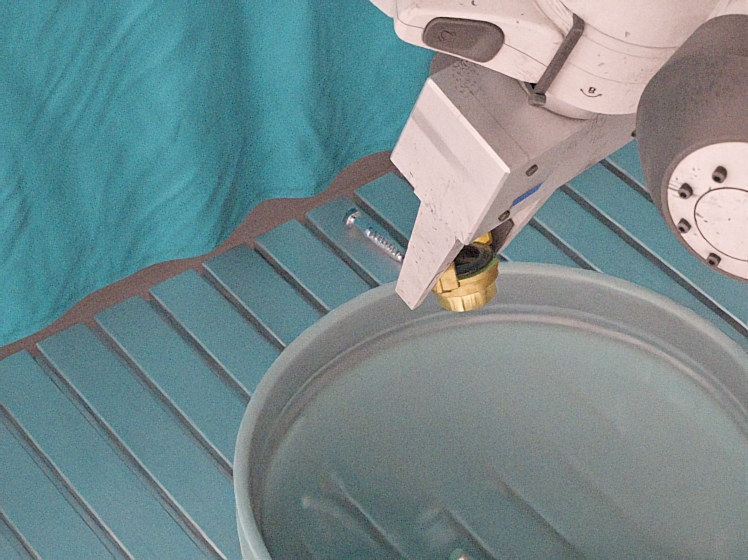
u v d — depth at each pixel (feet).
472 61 2.335
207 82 4.474
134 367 4.547
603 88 2.317
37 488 4.227
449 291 2.919
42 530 4.141
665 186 1.965
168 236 4.729
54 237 4.462
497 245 3.009
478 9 2.260
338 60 4.783
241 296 4.703
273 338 4.621
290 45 4.606
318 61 4.688
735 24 1.931
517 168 2.396
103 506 4.197
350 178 5.648
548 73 2.293
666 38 2.234
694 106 1.904
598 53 2.260
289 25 4.561
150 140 4.490
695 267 4.846
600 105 2.349
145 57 4.313
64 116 4.263
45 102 4.197
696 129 1.901
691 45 1.948
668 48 2.255
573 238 4.909
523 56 2.303
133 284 5.310
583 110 2.441
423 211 2.711
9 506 4.187
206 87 4.480
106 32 4.202
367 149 5.108
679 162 1.931
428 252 2.775
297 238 4.867
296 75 4.678
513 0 2.267
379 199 4.991
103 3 4.146
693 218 1.965
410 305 2.932
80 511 4.235
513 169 2.390
